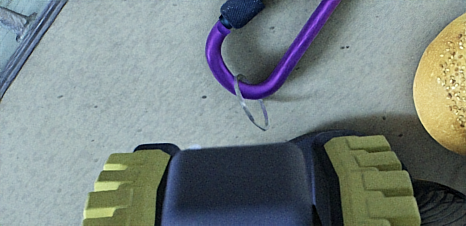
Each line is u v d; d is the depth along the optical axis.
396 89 0.446
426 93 0.430
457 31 0.421
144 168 0.238
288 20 0.417
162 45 0.406
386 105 0.448
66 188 0.424
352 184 0.226
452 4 0.434
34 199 0.422
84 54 0.398
